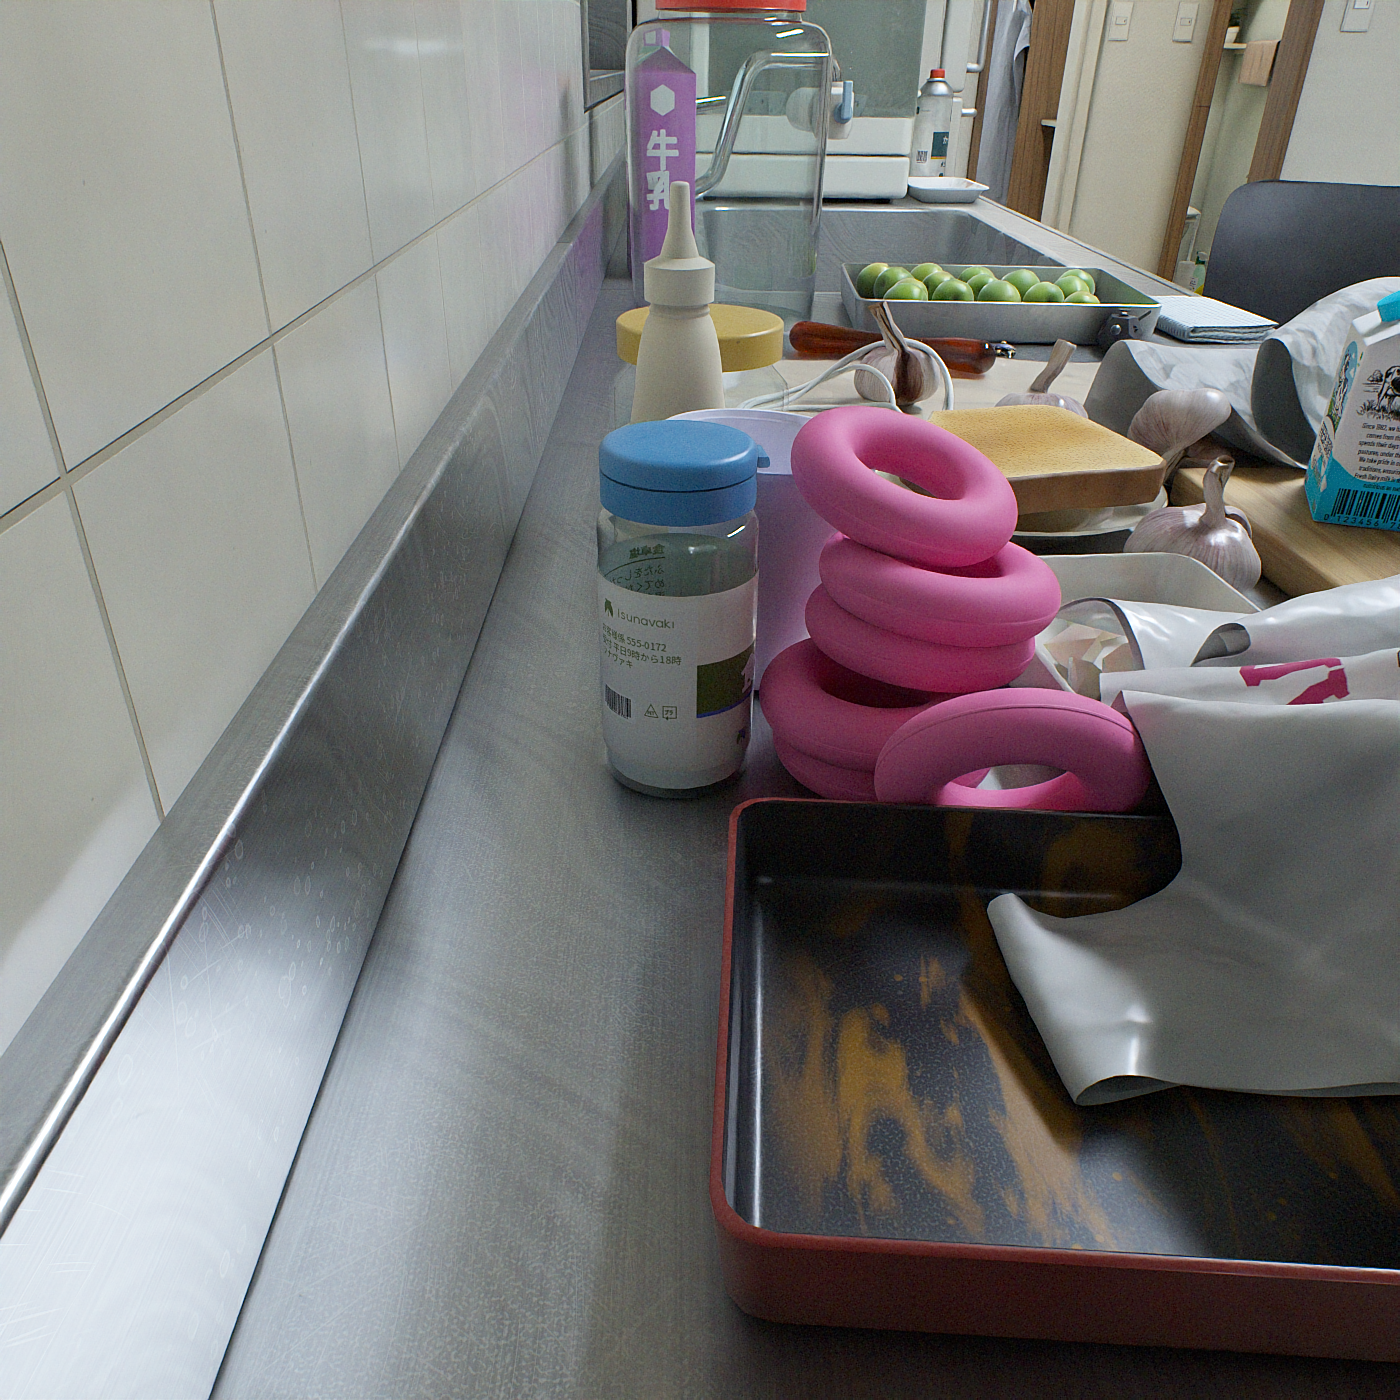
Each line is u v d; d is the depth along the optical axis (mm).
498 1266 221
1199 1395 202
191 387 217
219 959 199
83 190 178
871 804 305
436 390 434
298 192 277
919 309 942
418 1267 220
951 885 313
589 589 503
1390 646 324
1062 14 4499
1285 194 2695
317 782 253
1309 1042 261
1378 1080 253
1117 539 566
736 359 508
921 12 1761
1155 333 1005
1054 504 525
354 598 291
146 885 189
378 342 351
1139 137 4289
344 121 315
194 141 218
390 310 365
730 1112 220
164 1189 179
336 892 267
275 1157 228
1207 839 290
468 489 432
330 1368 203
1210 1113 251
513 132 632
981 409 613
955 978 287
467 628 431
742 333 507
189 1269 188
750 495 324
